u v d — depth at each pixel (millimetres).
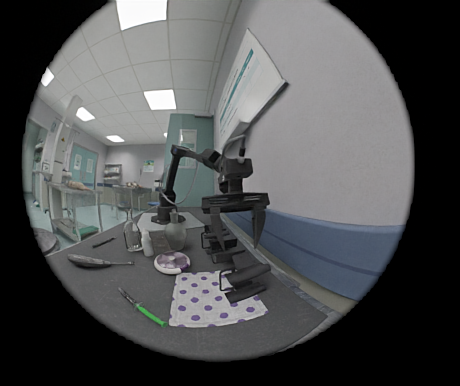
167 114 2328
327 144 160
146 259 206
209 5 341
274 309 66
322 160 174
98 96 1156
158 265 178
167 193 594
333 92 120
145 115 2219
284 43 192
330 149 154
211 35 746
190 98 1901
